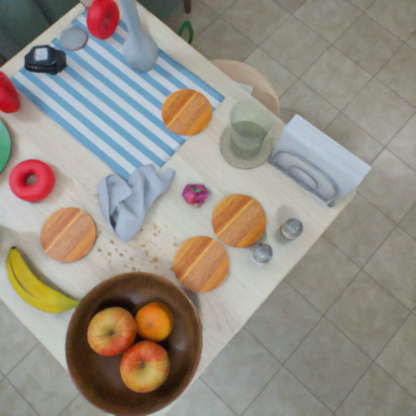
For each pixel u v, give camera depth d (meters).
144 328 0.603
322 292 1.391
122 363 0.564
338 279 1.403
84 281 0.669
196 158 0.727
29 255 0.679
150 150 0.728
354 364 1.332
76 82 0.762
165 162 0.722
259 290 0.668
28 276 0.642
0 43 1.140
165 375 0.569
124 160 0.723
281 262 0.680
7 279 0.669
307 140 0.600
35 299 0.624
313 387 1.313
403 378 1.322
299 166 0.670
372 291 1.393
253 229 0.686
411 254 1.428
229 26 1.665
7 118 0.744
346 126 1.553
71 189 0.710
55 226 0.684
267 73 1.610
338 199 0.672
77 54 0.778
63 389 1.305
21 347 1.336
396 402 1.303
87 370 0.600
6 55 1.293
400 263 1.419
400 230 1.450
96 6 0.712
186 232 0.692
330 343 1.348
